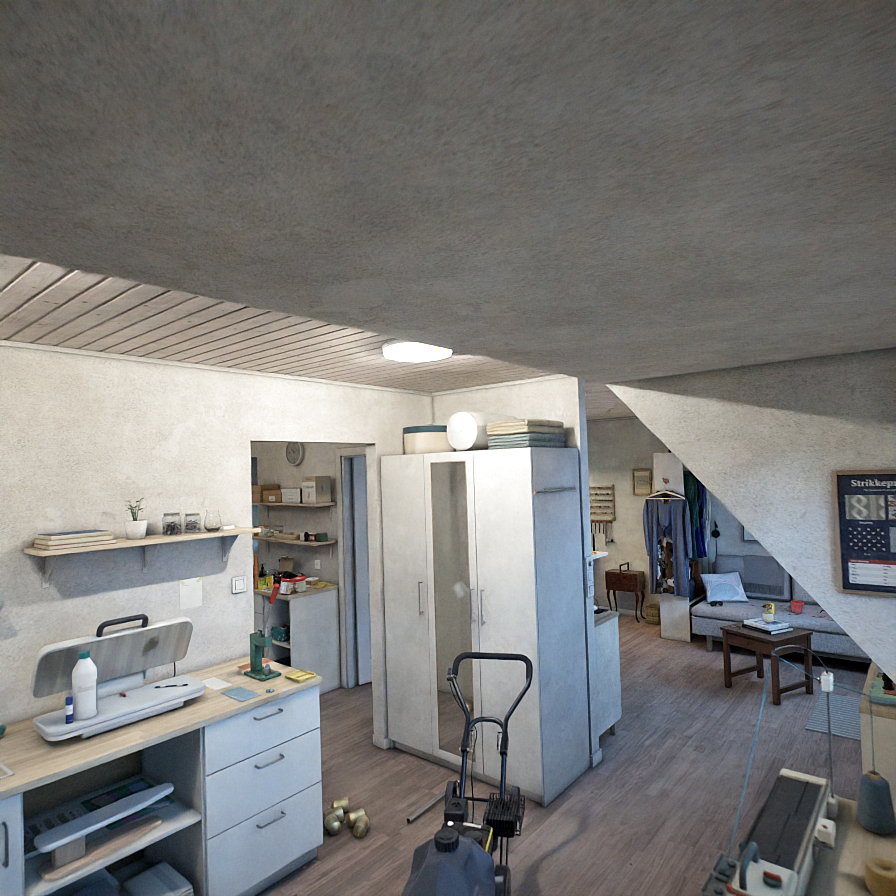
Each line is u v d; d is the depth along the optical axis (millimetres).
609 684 4000
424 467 3814
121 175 679
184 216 793
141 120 576
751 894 1395
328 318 1341
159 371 2955
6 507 2433
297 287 1112
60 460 2596
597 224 864
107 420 2755
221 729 2469
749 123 614
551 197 773
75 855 2108
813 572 2055
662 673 5269
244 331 2450
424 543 3810
